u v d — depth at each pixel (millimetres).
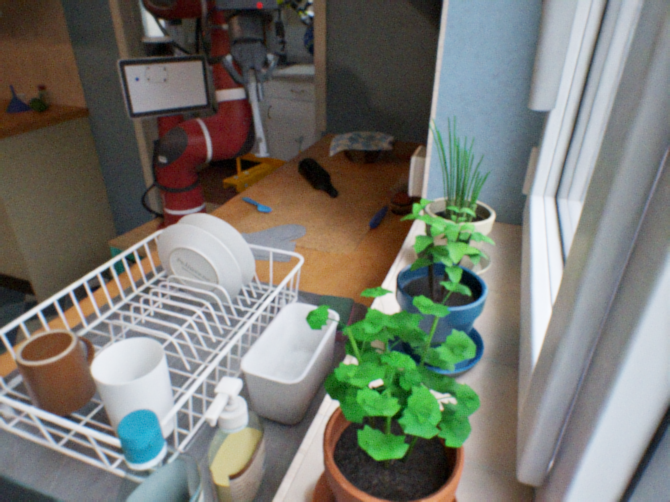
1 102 2563
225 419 498
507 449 434
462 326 485
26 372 603
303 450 431
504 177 831
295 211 1299
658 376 240
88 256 2661
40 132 2250
